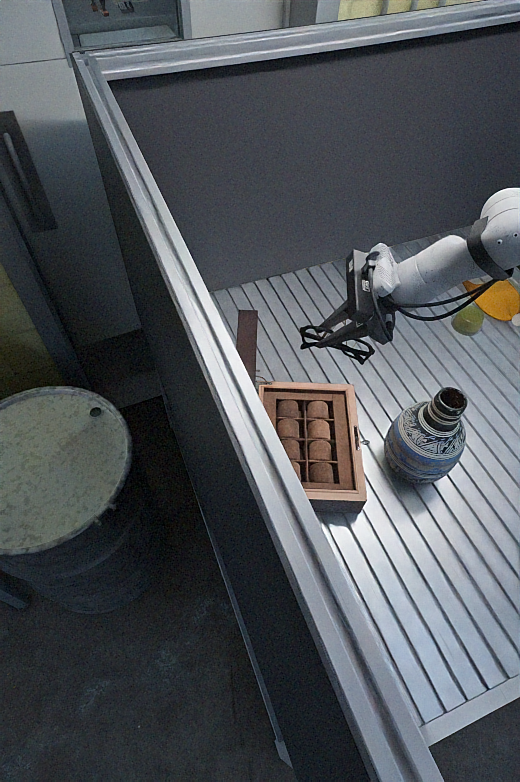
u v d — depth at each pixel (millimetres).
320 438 1211
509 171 1709
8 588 1530
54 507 1155
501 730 1518
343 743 360
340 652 354
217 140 1208
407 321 1561
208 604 1698
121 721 1499
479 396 1383
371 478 1220
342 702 337
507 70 1381
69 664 1583
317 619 367
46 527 1126
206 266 1513
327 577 386
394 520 1157
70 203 1515
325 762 475
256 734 1489
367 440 1207
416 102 1344
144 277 850
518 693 963
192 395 666
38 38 1177
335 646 356
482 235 604
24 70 1213
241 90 1137
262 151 1278
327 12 1233
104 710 1514
